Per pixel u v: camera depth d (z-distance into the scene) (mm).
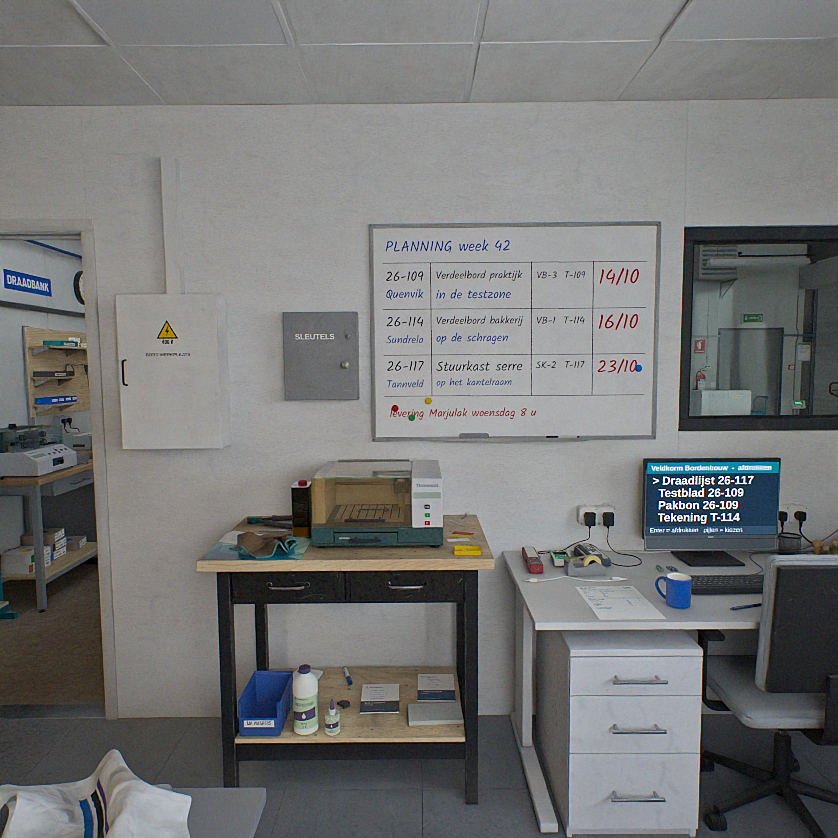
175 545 2756
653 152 2609
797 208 2627
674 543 2574
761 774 2236
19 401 4817
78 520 4971
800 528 2665
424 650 2795
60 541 4478
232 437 2715
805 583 1843
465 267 2639
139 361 2552
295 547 2260
